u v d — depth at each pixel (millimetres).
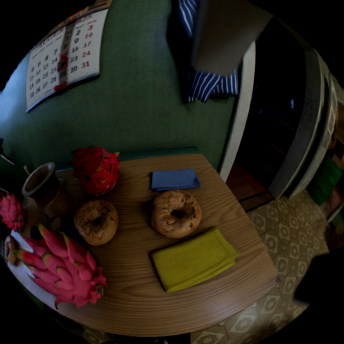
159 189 231
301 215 906
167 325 54
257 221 972
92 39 93
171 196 195
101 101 237
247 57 188
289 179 954
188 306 80
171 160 328
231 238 159
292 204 1084
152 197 225
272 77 1299
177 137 367
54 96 161
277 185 1151
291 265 472
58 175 257
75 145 287
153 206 180
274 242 746
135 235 162
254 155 2127
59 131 236
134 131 321
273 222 930
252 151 2275
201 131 370
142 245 151
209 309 73
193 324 54
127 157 335
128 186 244
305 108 517
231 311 62
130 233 164
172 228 152
